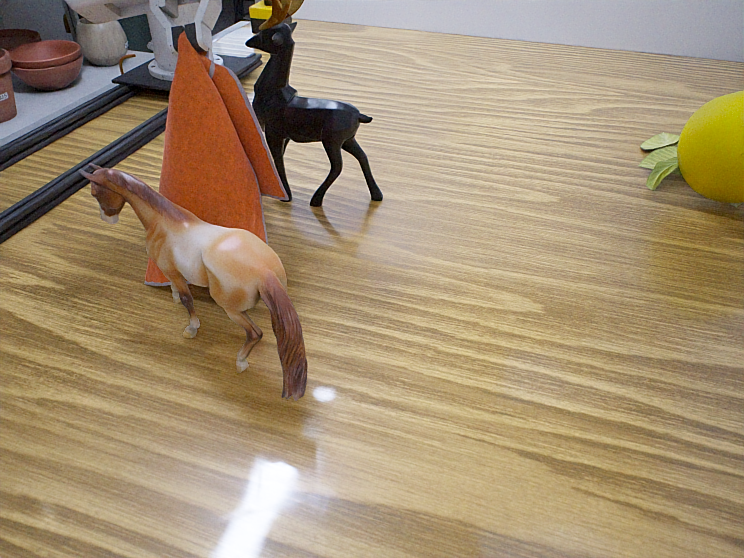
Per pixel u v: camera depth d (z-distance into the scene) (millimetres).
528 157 814
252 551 373
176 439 440
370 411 462
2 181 751
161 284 565
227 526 386
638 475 418
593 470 421
